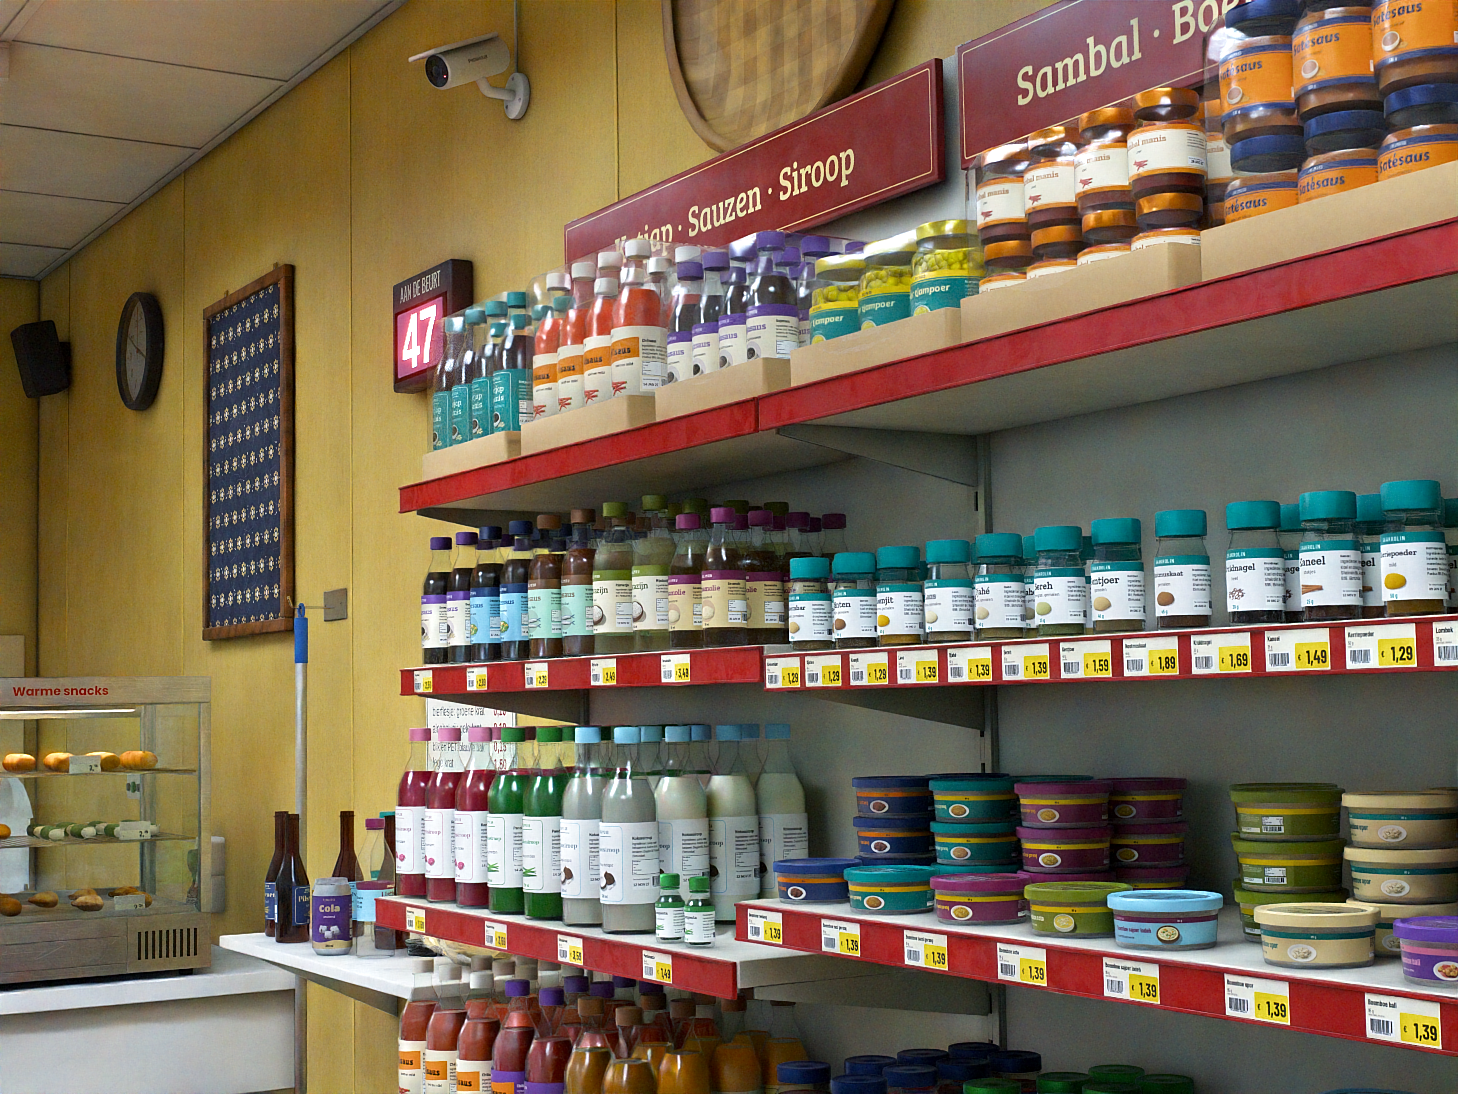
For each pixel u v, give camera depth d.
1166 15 2.021
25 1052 3.965
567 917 2.448
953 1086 2.097
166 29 4.035
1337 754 1.861
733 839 2.443
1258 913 1.519
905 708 2.219
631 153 3.127
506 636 2.692
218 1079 4.157
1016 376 1.888
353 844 3.709
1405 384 1.807
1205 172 1.710
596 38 3.231
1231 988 1.508
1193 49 1.989
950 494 2.352
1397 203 1.477
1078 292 1.763
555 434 2.589
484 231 3.567
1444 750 1.762
